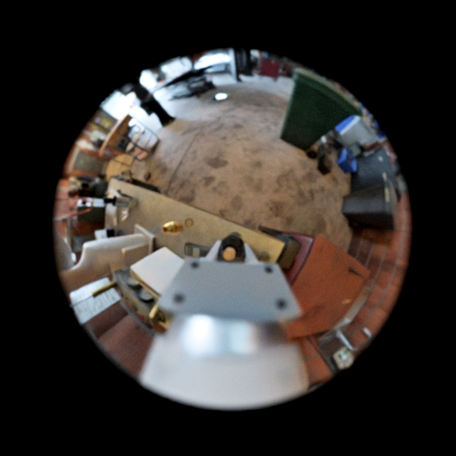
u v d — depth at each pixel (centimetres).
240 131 97.0
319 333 25.8
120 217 27.0
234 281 5.4
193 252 21.1
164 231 18.0
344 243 93.0
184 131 104.4
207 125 99.9
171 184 114.1
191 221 22.6
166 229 18.9
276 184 100.7
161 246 24.4
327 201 93.2
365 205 41.7
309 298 18.9
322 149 72.6
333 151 78.2
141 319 19.9
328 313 18.3
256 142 97.1
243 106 88.0
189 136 104.7
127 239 17.0
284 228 104.2
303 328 20.0
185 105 95.4
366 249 50.9
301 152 90.6
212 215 21.9
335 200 90.6
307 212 99.0
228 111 92.7
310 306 19.0
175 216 23.0
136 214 25.0
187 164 109.3
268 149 96.6
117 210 26.8
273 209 103.8
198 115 98.2
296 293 19.2
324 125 30.5
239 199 106.8
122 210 26.4
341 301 17.2
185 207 22.4
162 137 109.2
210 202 110.5
